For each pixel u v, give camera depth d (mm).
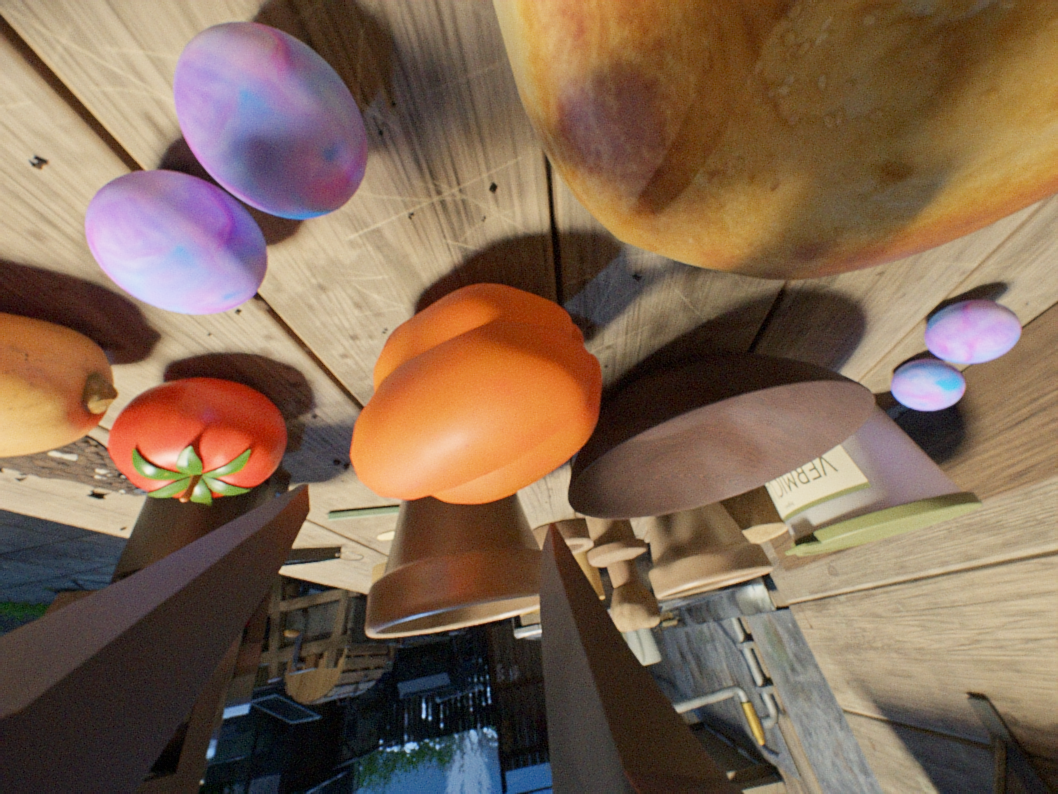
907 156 97
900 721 484
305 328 154
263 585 89
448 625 255
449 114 104
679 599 859
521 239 139
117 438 137
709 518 361
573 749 70
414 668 4708
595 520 351
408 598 177
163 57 86
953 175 98
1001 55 86
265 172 75
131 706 62
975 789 401
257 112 69
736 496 453
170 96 91
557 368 111
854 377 280
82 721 55
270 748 7527
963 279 210
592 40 64
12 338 110
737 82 80
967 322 205
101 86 88
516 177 121
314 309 148
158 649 65
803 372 165
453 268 144
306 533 337
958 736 411
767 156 91
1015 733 351
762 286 183
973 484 311
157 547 182
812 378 160
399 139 107
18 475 197
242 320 145
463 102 102
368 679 2396
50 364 114
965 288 213
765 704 1048
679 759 57
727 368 175
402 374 121
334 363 174
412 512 217
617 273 160
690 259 114
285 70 70
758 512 444
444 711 7514
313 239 125
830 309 207
